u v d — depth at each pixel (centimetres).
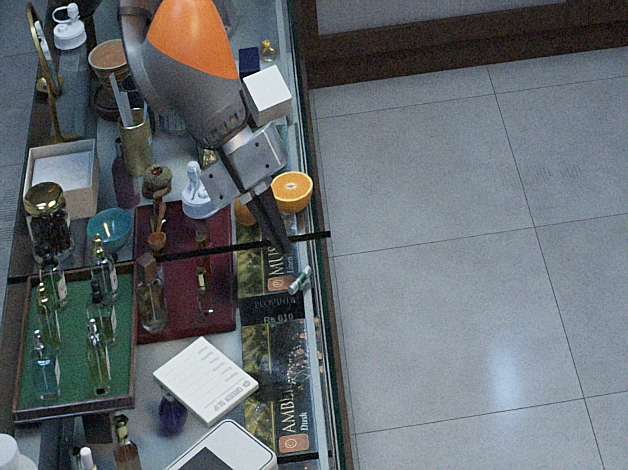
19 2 511.3
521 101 432.1
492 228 388.5
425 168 411.7
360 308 369.8
